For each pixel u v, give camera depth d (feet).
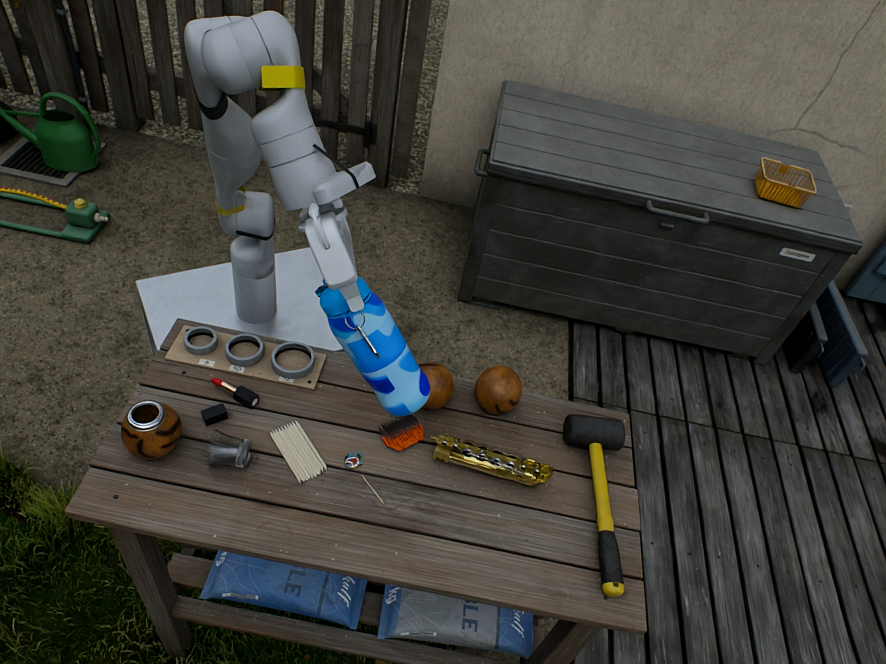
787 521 6.727
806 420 7.747
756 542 6.494
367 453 3.679
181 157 9.150
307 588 4.345
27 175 8.290
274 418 3.732
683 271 7.390
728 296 7.560
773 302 7.540
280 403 3.806
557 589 3.338
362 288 2.705
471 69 8.121
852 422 7.855
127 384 6.504
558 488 3.742
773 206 6.947
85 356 6.640
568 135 7.240
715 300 7.625
